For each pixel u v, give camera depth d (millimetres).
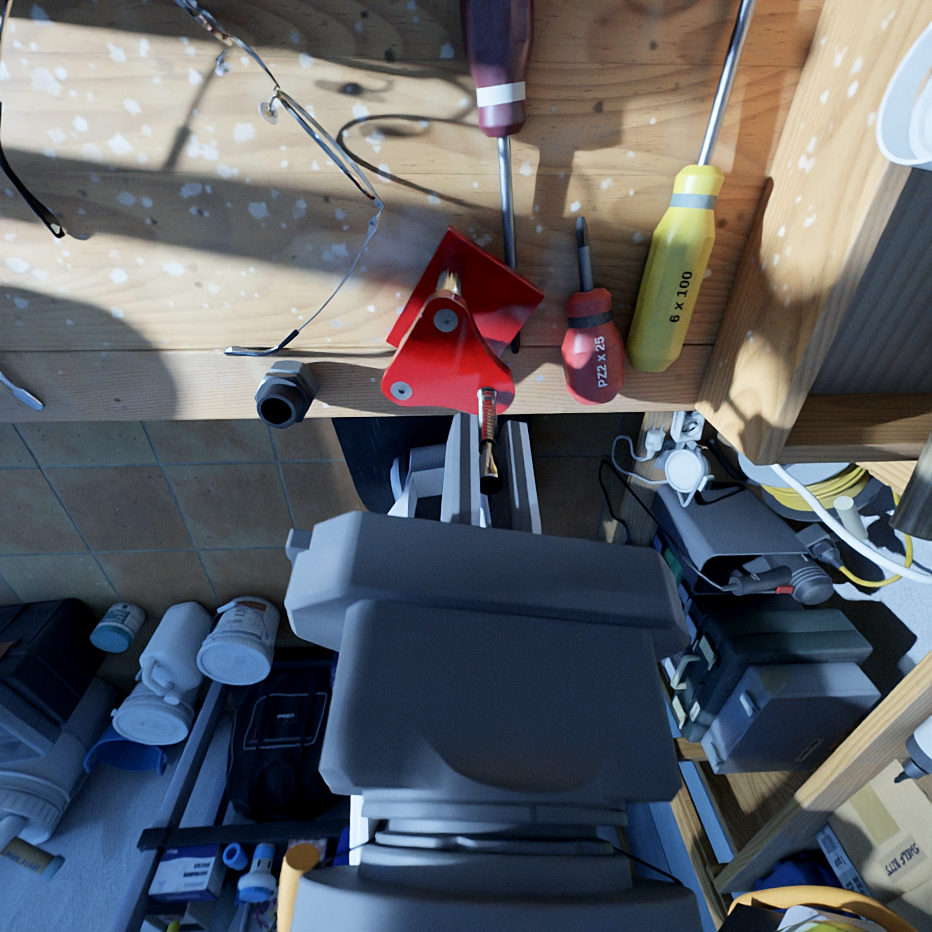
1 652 1388
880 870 566
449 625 117
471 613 120
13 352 268
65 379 278
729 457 1129
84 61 200
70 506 1364
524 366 289
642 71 212
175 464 1305
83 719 1718
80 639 1562
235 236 240
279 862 1379
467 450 168
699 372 298
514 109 201
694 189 222
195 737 1502
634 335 260
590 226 247
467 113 217
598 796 99
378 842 105
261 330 268
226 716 1982
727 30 206
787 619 912
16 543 1431
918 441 254
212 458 1298
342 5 195
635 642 125
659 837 1323
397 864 92
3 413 288
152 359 274
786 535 993
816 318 210
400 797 98
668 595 133
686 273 235
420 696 106
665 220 234
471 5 179
